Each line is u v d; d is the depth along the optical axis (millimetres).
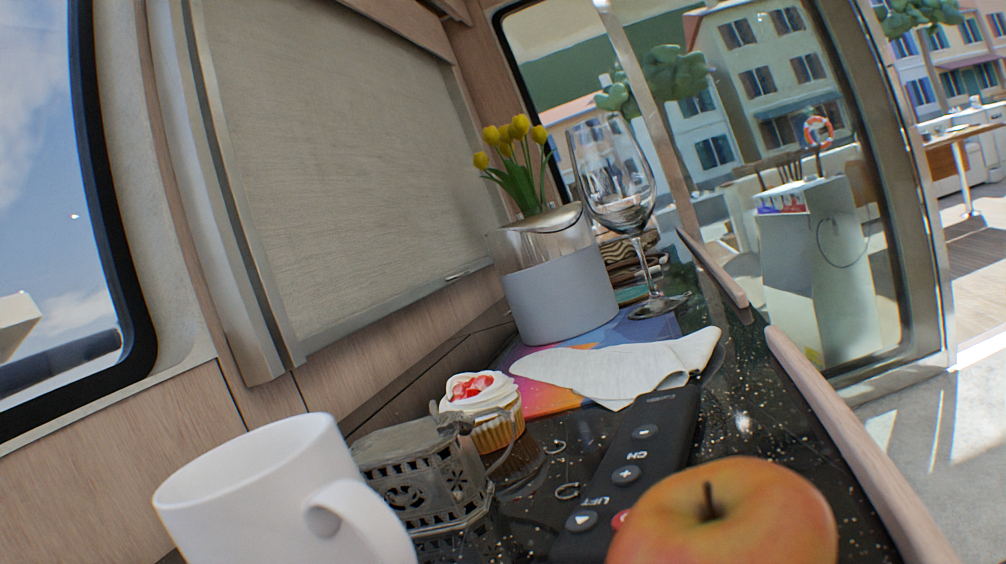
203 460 178
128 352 430
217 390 442
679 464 226
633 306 640
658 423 267
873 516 140
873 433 1291
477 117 1655
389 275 796
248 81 579
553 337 594
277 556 128
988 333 1364
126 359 422
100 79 427
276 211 581
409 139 1034
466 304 1099
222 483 182
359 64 910
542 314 592
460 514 260
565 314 584
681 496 124
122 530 288
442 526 261
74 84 409
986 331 1385
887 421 1304
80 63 401
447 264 1020
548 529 231
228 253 448
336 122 774
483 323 986
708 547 98
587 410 369
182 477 164
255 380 470
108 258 435
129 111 418
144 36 421
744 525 100
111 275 438
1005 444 849
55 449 257
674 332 465
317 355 607
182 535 123
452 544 245
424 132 1125
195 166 435
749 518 102
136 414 344
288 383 543
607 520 195
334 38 838
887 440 1217
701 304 536
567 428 349
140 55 415
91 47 417
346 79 841
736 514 108
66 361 2658
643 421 277
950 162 2928
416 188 992
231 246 455
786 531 95
